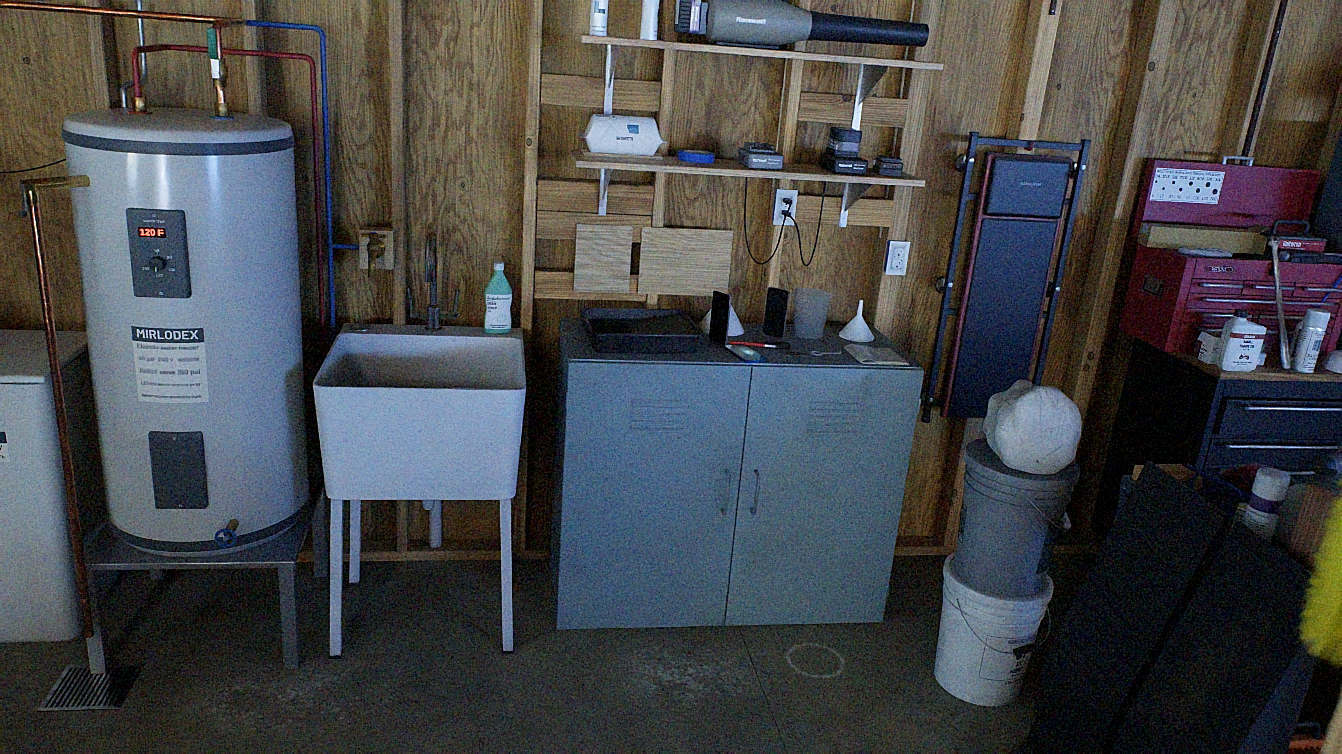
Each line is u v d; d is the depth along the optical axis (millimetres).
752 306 3500
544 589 3413
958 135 3412
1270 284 3297
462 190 3216
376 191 3175
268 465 2793
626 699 2889
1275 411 3214
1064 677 2561
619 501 3058
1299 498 2313
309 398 3362
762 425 3048
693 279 3326
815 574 3255
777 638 3242
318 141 3099
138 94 2587
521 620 3227
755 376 2991
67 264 3103
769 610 3274
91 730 2602
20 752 2508
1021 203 3352
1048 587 2933
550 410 3511
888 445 3139
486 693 2866
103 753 2527
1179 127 3528
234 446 2701
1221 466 3279
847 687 3024
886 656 3193
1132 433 3588
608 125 2994
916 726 2874
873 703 2960
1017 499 2751
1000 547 2822
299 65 3020
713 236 3288
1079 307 3701
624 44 2802
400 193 3102
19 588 2862
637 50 3157
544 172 3237
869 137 3366
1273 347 3380
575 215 3209
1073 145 3369
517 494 3499
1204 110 3521
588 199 3199
